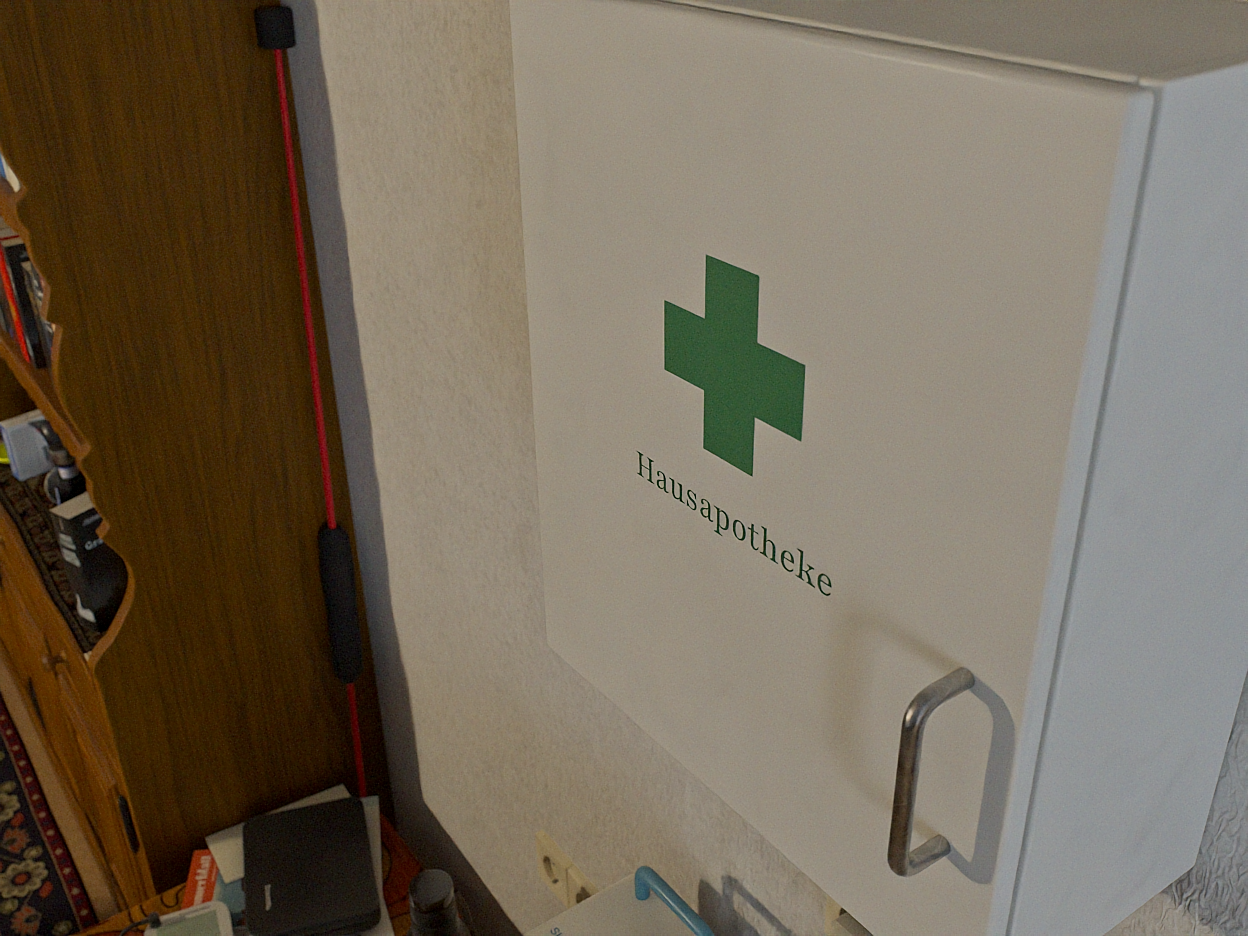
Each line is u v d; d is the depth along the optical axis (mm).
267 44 1415
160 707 1704
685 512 705
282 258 1561
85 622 1754
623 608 798
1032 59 455
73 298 1433
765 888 1128
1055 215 446
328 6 1344
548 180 722
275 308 1581
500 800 1622
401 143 1295
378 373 1536
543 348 785
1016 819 561
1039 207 451
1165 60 445
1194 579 571
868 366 548
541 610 1348
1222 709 651
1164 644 579
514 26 703
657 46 604
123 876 2041
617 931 1142
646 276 668
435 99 1206
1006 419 493
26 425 2122
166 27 1381
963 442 515
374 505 1688
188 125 1434
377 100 1312
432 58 1187
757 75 552
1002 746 549
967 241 483
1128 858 653
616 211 674
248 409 1612
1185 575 564
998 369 489
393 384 1506
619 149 655
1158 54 454
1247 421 542
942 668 566
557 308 756
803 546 624
